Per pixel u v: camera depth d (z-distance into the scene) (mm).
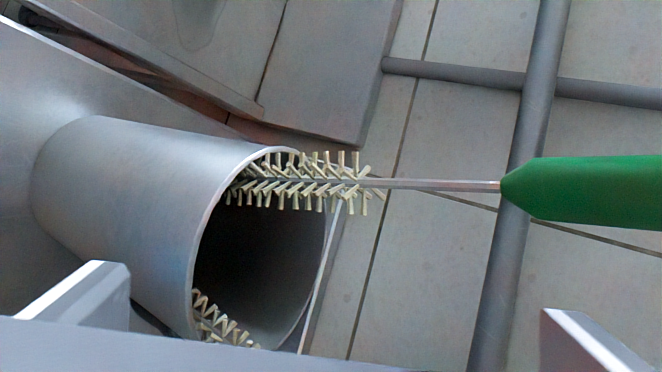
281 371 62
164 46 544
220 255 402
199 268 401
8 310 411
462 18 549
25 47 411
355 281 510
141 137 378
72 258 445
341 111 564
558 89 456
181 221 303
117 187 348
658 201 173
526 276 435
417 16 578
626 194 180
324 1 632
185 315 289
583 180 190
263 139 632
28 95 414
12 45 404
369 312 492
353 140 544
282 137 618
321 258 364
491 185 221
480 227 467
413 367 456
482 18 537
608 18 472
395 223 509
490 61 516
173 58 530
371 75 560
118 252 334
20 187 413
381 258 504
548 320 113
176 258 297
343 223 531
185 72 541
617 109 443
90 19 468
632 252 403
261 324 353
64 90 434
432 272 475
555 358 109
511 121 485
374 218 522
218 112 687
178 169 330
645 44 449
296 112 596
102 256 349
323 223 366
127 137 383
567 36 486
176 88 690
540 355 116
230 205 413
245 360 64
